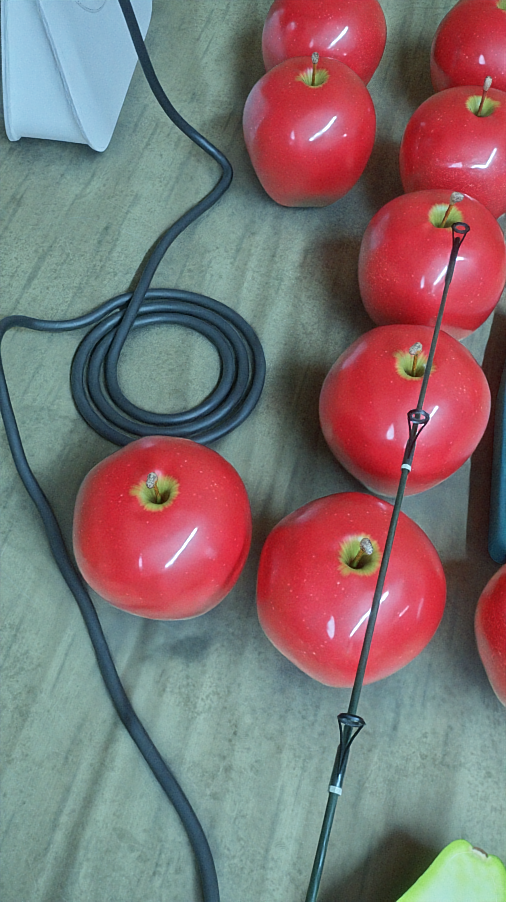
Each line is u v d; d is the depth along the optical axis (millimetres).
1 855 357
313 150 495
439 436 385
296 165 502
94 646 398
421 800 370
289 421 468
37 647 402
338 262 528
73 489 445
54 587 417
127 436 455
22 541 430
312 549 345
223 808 367
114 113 585
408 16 656
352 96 495
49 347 492
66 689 392
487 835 364
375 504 361
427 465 392
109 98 575
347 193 540
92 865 356
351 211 551
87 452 456
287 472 452
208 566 355
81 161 571
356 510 355
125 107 599
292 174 508
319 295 514
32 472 450
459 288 435
